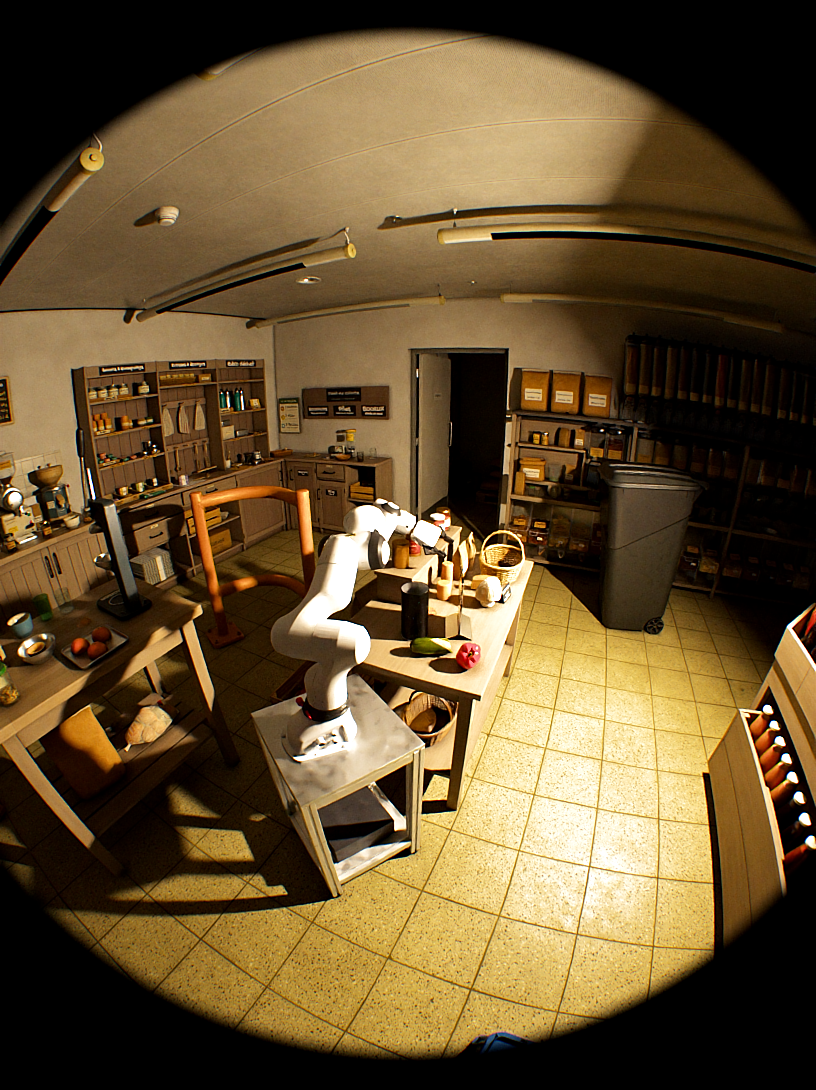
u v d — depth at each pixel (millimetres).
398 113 788
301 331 4243
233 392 4025
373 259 2299
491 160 1047
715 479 2779
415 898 1135
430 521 1931
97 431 2574
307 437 4718
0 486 2036
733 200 895
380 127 863
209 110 655
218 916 990
